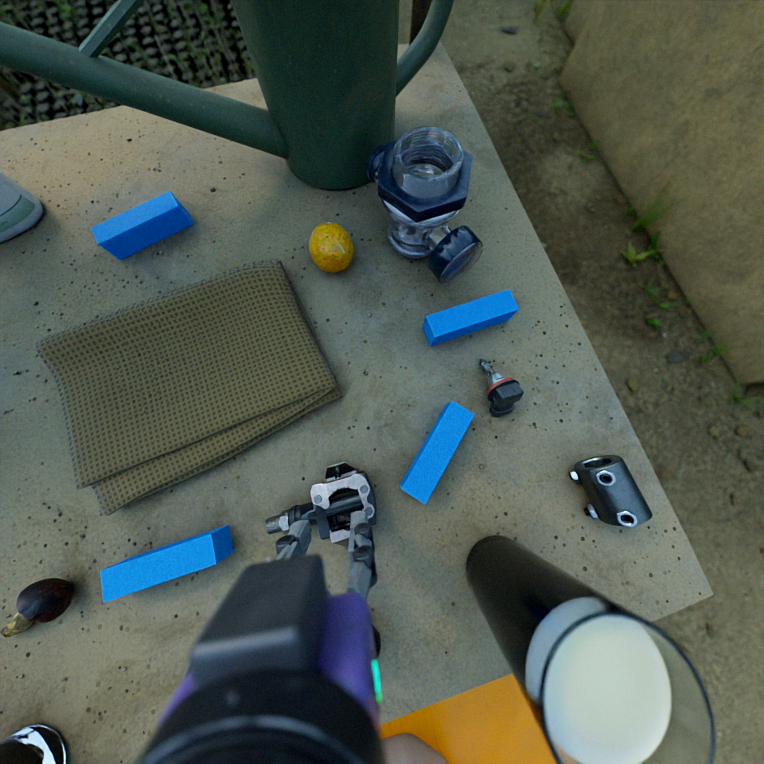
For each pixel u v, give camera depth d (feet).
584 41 4.165
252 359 0.844
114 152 1.098
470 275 0.987
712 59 3.023
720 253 3.408
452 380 0.905
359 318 0.949
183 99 0.755
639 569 0.788
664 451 3.440
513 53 4.879
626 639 0.435
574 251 4.047
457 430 0.788
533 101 4.665
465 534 0.806
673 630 3.028
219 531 0.761
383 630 0.753
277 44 0.681
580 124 4.546
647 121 3.719
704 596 0.781
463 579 0.780
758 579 3.143
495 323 0.932
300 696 0.217
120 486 0.776
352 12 0.636
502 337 0.937
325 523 0.741
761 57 2.721
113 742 0.699
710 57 3.032
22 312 0.949
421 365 0.914
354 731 0.217
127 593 0.697
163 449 0.779
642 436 3.475
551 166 4.373
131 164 1.086
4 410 0.872
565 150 4.439
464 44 4.945
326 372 0.843
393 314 0.952
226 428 0.801
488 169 1.092
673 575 0.789
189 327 0.861
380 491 0.830
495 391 0.803
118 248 0.957
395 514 0.816
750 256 3.175
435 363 0.916
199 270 0.987
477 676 0.738
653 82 3.546
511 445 0.861
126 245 0.963
